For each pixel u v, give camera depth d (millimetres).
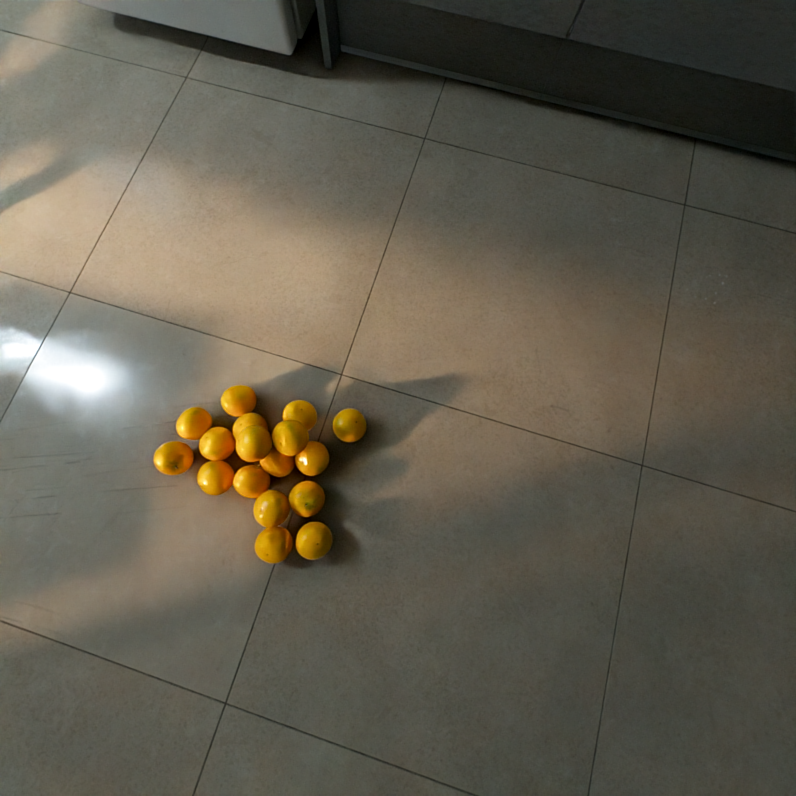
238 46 870
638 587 620
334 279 741
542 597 617
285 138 814
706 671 594
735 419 681
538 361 705
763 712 582
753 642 603
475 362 704
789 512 646
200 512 646
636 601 616
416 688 589
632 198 782
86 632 606
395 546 634
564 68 770
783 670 594
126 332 717
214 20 784
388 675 593
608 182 790
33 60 861
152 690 588
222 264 748
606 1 614
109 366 702
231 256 752
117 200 780
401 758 569
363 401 688
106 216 772
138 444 671
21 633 605
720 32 608
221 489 611
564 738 574
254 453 568
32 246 757
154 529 640
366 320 722
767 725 578
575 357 707
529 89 825
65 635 605
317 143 811
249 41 803
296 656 598
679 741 574
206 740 574
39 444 671
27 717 580
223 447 618
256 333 717
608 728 577
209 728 577
